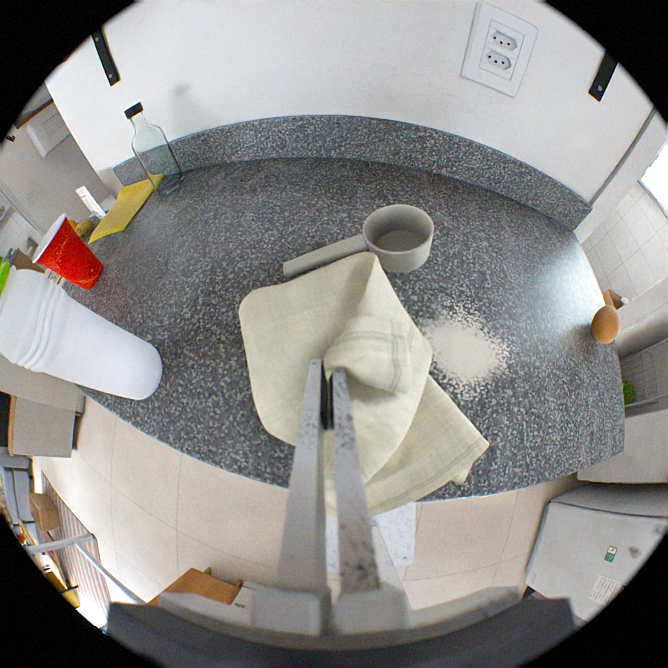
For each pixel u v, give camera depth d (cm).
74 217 66.4
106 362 9.6
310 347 11.6
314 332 11.6
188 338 17.4
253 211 23.4
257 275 19.8
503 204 25.9
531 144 18.2
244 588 53.8
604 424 13.2
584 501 48.4
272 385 11.9
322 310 11.9
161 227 23.5
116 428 87.9
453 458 12.9
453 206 24.4
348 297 12.3
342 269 13.0
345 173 26.5
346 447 6.6
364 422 10.9
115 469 77.1
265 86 18.4
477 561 63.3
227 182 26.6
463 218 23.6
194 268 20.3
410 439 13.8
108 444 82.8
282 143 26.3
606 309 15.2
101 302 19.0
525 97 12.2
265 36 10.9
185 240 22.1
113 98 11.4
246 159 28.9
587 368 16.1
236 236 21.9
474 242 22.0
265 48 12.7
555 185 20.7
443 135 21.5
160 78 12.5
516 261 21.3
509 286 19.8
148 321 18.0
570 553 31.7
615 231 73.6
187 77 14.1
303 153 27.9
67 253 13.6
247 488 83.9
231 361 16.7
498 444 14.1
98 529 53.0
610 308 14.8
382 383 10.8
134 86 11.5
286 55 14.1
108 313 18.4
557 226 25.7
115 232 24.5
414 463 13.0
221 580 58.7
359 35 11.2
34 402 46.2
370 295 11.8
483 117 18.0
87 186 67.2
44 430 49.7
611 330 14.2
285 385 12.1
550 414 14.6
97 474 72.3
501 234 23.0
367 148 26.1
